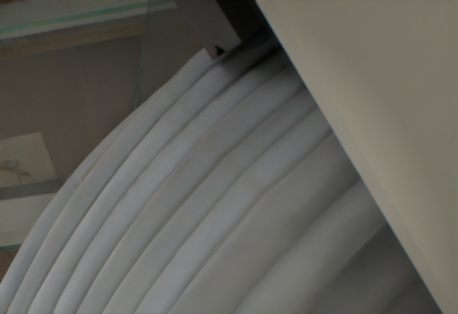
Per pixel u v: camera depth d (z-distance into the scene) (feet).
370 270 0.279
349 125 0.182
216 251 0.281
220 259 0.272
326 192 0.266
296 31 0.175
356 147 0.187
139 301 0.304
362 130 0.178
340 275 0.282
